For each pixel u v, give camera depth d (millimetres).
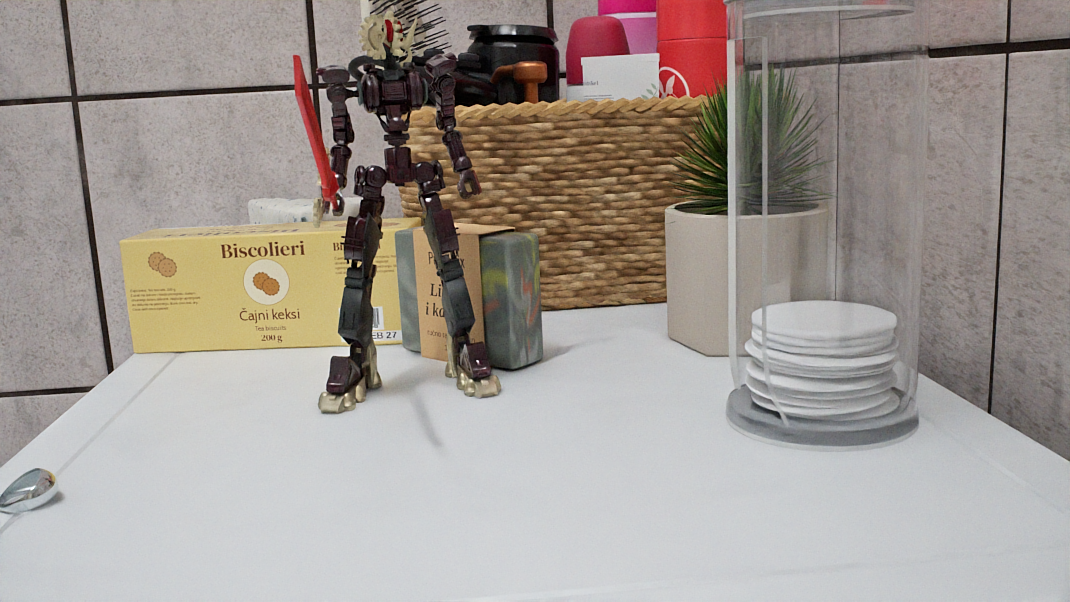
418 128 592
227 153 830
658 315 611
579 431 410
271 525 331
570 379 485
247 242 554
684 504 334
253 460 392
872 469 356
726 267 498
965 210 498
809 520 317
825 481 347
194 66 812
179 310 563
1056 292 425
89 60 802
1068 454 423
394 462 384
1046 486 333
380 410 449
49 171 817
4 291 833
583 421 423
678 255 519
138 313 564
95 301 844
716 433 401
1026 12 433
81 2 792
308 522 332
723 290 502
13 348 844
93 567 304
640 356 520
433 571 294
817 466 361
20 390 853
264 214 727
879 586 273
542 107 594
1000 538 297
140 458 399
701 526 317
